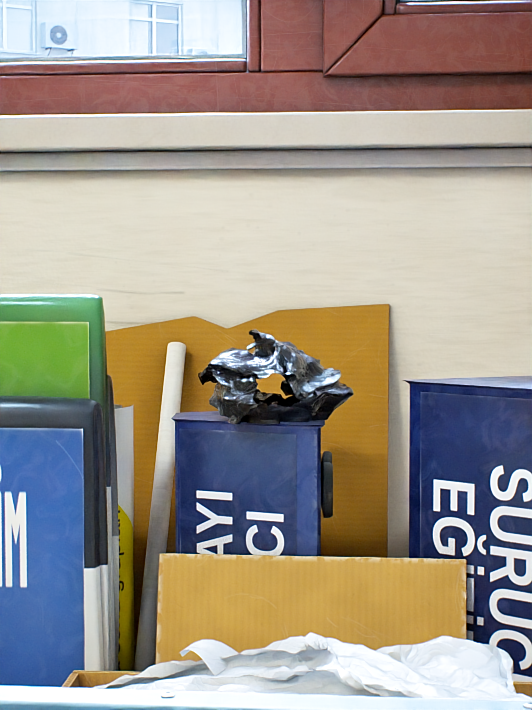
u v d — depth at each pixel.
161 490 1.638
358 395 1.713
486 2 1.776
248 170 1.737
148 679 1.287
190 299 1.753
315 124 1.686
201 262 1.750
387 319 1.721
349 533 1.695
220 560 1.446
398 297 1.727
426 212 1.718
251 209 1.740
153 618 1.572
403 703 0.994
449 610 1.416
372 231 1.726
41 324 1.443
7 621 1.421
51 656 1.418
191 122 1.701
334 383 1.471
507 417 1.392
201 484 1.488
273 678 1.211
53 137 1.719
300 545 1.444
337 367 1.720
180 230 1.750
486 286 1.716
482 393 1.410
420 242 1.721
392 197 1.721
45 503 1.410
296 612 1.431
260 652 1.250
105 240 1.760
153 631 1.567
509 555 1.397
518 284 1.712
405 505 1.740
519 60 1.766
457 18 1.771
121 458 1.553
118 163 1.739
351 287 1.732
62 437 1.405
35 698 1.006
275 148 1.707
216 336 1.740
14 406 1.418
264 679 1.218
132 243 1.757
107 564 1.435
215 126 1.699
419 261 1.722
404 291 1.726
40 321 1.451
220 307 1.750
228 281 1.747
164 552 1.611
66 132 1.717
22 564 1.416
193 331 1.743
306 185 1.731
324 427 1.713
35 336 1.444
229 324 1.750
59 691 1.023
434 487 1.452
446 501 1.443
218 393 1.457
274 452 1.450
